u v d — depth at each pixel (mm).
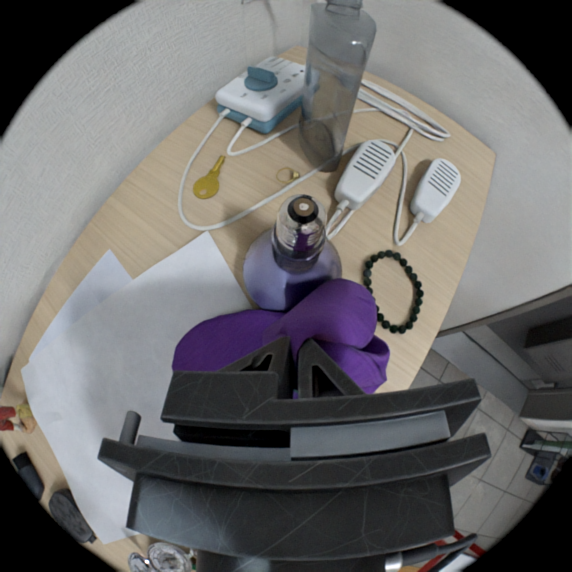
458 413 67
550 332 678
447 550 60
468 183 296
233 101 264
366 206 278
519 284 525
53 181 196
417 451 56
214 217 269
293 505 53
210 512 52
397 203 281
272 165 286
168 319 243
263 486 55
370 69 360
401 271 263
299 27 337
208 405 72
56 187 204
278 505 54
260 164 286
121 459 59
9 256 182
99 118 201
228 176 281
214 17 211
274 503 54
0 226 155
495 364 1179
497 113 278
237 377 79
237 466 59
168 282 251
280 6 264
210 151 289
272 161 287
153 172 281
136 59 184
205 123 300
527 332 842
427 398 66
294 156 290
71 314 239
